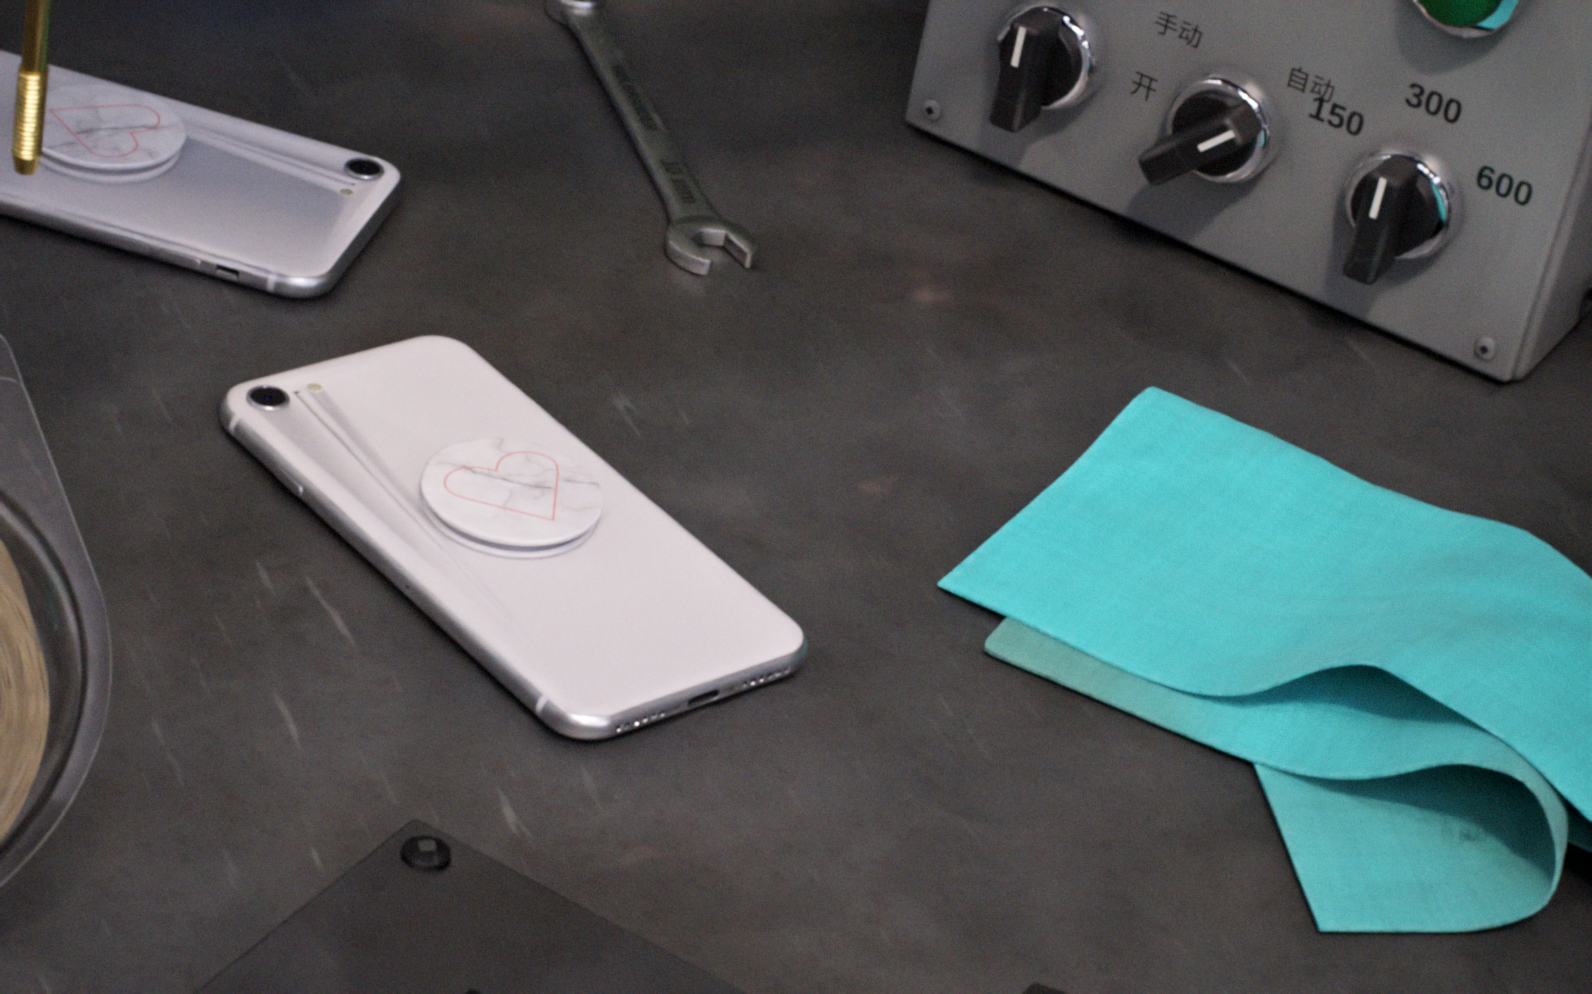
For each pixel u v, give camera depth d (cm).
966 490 93.4
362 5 108.4
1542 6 96.8
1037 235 104.2
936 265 101.9
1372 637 87.2
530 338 95.7
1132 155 104.3
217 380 91.8
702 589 86.7
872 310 99.5
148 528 86.5
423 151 102.3
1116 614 89.6
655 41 109.6
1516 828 85.5
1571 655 87.7
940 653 87.7
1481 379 101.9
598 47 107.5
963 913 80.3
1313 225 102.3
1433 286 101.3
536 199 101.2
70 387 90.5
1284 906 82.3
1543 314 100.8
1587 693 86.7
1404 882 83.3
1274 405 99.0
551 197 101.5
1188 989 79.5
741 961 77.9
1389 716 86.5
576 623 84.9
